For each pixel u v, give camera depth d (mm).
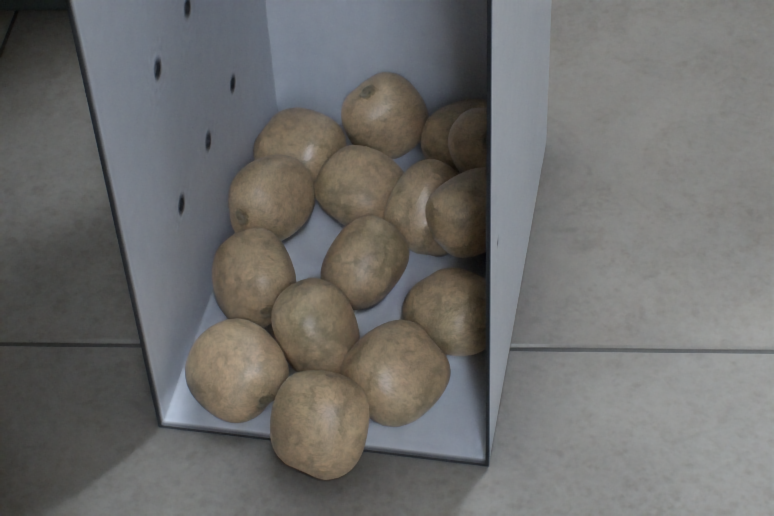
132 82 668
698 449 736
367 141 871
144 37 678
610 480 725
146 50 682
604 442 742
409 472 733
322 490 728
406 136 874
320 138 855
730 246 837
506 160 669
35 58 988
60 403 774
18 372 791
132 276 693
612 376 772
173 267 752
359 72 895
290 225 828
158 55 699
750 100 928
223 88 808
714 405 756
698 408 755
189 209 769
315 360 745
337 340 745
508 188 692
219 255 790
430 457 737
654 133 909
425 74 887
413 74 889
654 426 748
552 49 973
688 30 982
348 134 877
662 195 869
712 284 816
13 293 832
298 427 708
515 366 780
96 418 766
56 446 754
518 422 753
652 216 857
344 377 724
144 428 760
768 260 828
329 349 744
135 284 698
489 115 589
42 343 807
